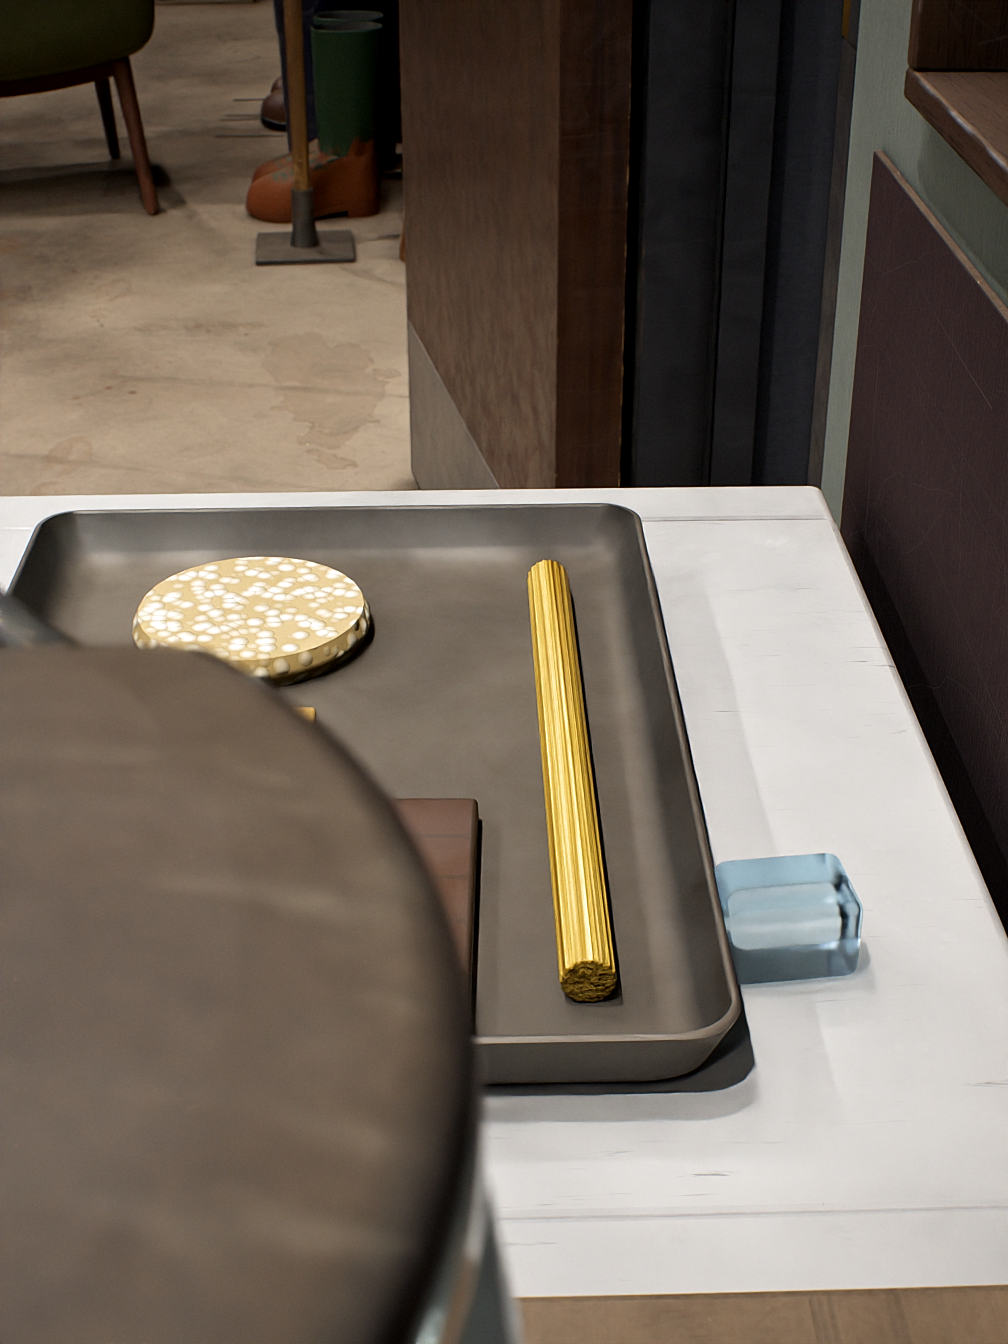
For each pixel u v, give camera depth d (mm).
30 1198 84
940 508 707
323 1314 83
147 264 3905
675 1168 480
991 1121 494
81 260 3933
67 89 5330
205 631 696
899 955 555
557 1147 487
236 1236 85
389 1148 92
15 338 3518
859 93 853
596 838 581
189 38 5947
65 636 151
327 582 730
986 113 647
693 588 761
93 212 4243
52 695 123
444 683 687
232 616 706
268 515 768
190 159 4642
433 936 108
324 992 100
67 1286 81
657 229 1870
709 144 1830
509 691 682
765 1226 463
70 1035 94
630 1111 498
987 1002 536
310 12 4296
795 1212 468
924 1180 476
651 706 656
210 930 102
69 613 735
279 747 122
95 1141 88
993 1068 512
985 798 651
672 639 724
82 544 768
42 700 123
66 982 97
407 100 2612
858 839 607
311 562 745
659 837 596
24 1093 90
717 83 1801
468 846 583
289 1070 94
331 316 3615
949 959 553
